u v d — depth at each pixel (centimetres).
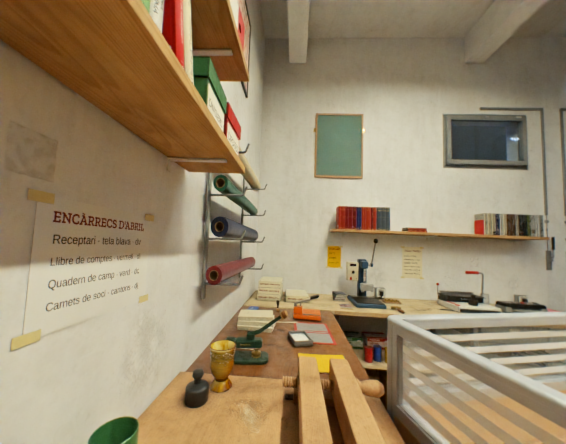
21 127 35.2
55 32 29.8
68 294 43.2
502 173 249.2
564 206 243.0
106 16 27.3
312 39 271.2
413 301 232.3
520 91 254.3
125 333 58.5
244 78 86.9
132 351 61.3
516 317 82.7
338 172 257.4
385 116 260.3
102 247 50.5
